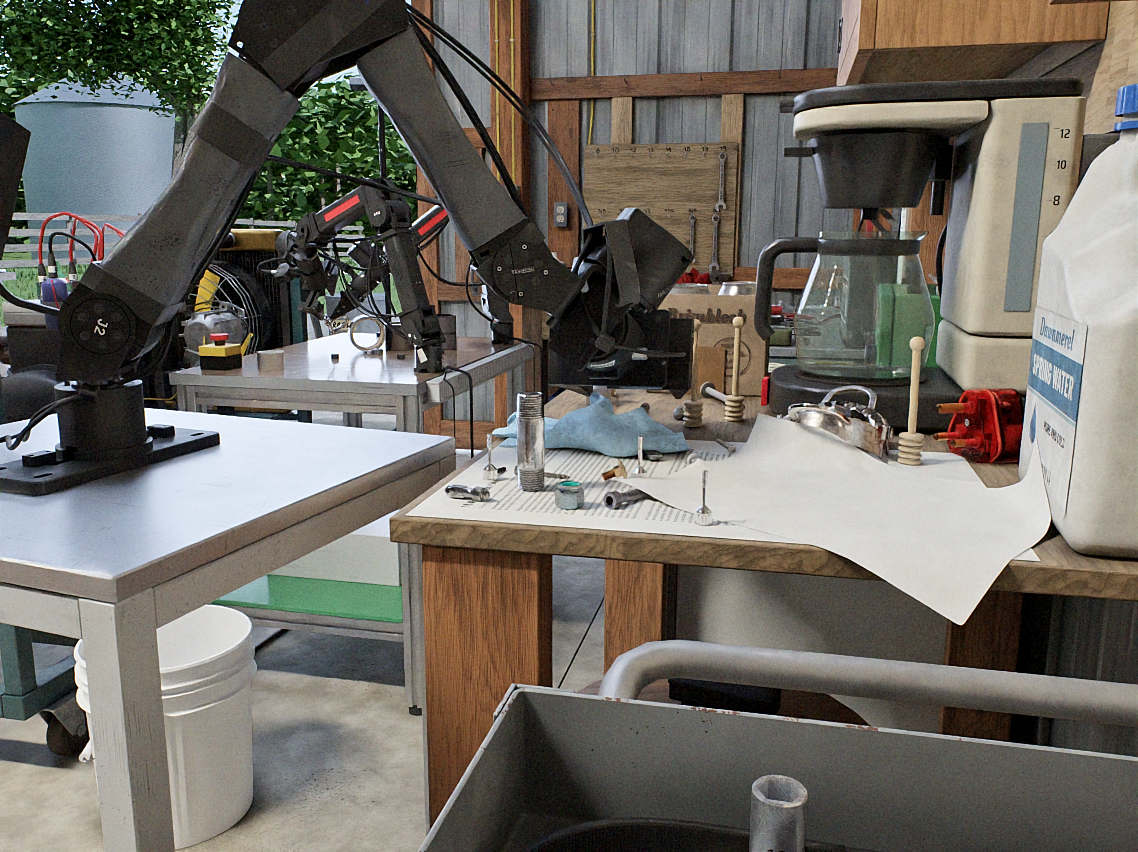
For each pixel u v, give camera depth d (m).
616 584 1.453
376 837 1.792
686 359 0.921
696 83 4.104
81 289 0.742
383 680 2.406
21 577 0.568
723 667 0.541
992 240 0.916
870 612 1.433
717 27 4.078
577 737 0.497
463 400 4.753
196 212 0.743
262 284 3.018
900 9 1.155
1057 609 1.393
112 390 0.763
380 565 2.384
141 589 0.560
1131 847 0.444
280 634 2.661
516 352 2.654
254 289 2.970
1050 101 0.883
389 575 2.384
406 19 0.735
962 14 1.142
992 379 0.941
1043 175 0.896
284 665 2.487
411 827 1.822
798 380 1.039
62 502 0.685
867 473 0.807
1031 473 0.718
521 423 0.747
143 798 0.575
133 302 0.747
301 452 0.835
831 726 0.465
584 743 0.497
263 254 2.999
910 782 0.462
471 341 2.809
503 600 0.691
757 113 4.112
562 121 4.261
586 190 4.281
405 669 2.215
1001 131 0.897
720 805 0.487
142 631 0.563
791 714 0.984
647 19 4.134
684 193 4.189
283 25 0.721
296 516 0.687
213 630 1.956
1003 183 0.905
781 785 0.419
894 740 0.460
